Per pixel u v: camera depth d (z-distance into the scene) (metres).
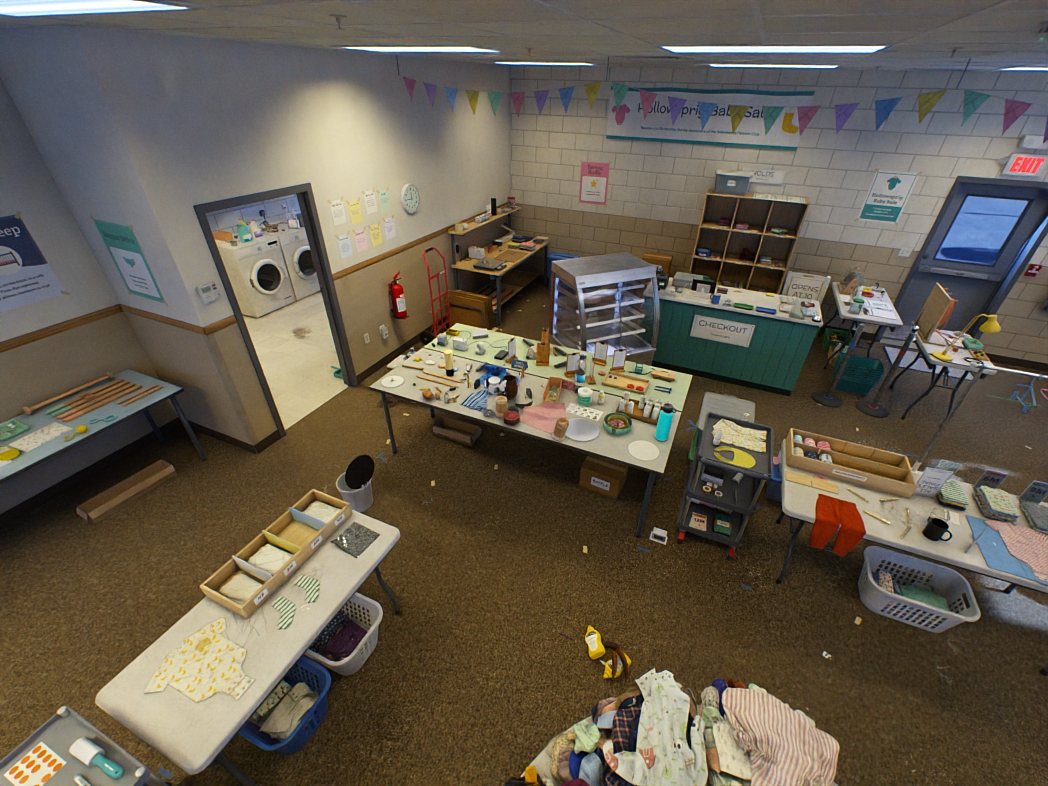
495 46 3.103
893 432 4.611
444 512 3.628
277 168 3.644
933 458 4.295
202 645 2.012
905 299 6.041
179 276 3.207
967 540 2.584
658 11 1.493
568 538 3.446
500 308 6.317
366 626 2.834
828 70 5.100
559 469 4.062
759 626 2.914
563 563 3.266
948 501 2.776
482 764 2.293
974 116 4.834
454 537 3.431
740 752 1.576
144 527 3.445
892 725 2.474
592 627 2.835
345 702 2.507
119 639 2.760
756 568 3.266
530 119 6.611
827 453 3.068
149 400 3.520
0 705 2.460
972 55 2.815
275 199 7.099
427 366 4.030
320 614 2.145
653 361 5.564
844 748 2.382
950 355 4.365
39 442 3.094
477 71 5.716
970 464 4.237
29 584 3.042
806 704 2.549
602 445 3.197
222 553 3.272
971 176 5.078
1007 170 4.906
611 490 3.752
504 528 3.511
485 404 3.568
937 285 4.705
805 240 6.020
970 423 4.766
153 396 3.565
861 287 5.430
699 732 1.629
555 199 7.061
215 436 4.296
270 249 6.353
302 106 3.707
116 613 2.892
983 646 2.839
